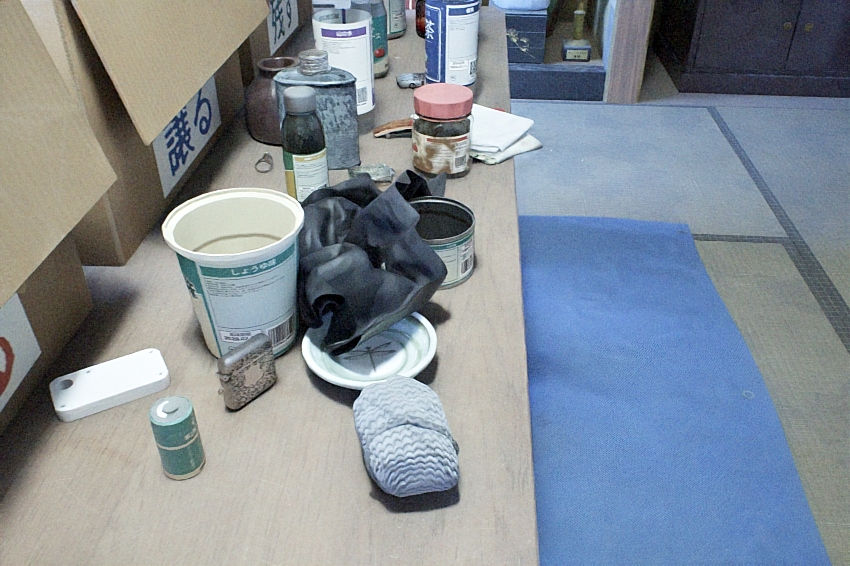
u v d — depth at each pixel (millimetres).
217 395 527
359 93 865
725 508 1130
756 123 2388
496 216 740
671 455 1220
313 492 457
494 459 479
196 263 497
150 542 426
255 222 570
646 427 1272
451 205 665
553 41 2772
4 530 432
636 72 2463
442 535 431
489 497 454
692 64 2567
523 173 2084
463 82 950
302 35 1248
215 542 426
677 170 2102
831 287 1624
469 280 647
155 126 610
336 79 773
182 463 456
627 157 2172
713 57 2547
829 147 2237
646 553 1065
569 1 2985
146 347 571
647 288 1613
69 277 573
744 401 1326
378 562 416
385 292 566
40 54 487
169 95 642
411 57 1152
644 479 1178
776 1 2432
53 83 495
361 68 851
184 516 441
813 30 2474
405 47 1194
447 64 934
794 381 1373
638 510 1127
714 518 1114
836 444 1243
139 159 684
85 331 587
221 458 479
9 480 463
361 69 852
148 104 606
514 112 2457
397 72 1094
